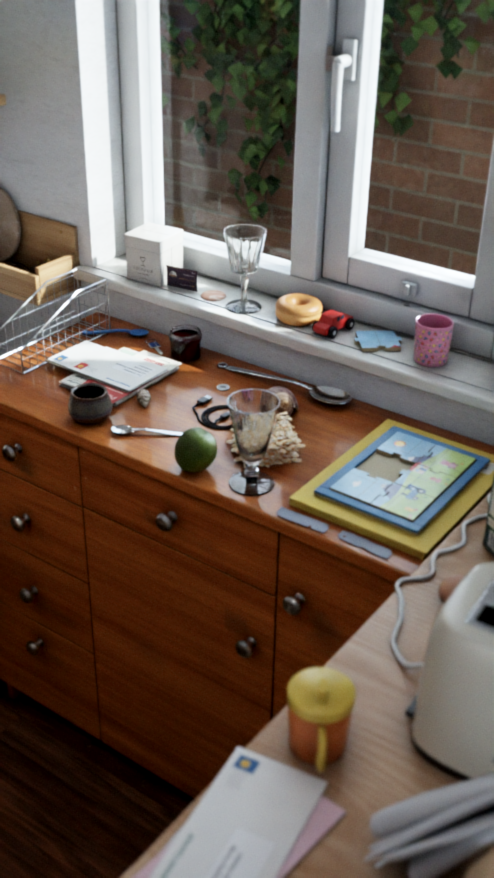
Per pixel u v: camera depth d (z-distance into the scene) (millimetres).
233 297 2146
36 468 1981
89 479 1896
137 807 2200
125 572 1949
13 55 2159
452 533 1534
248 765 1144
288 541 1654
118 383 1967
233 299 2137
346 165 1952
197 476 1728
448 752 1123
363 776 1139
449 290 1933
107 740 2243
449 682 1083
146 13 2088
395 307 1992
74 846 2114
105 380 1976
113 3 2084
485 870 900
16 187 2320
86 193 2199
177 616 1910
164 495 1789
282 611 1732
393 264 1999
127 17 2083
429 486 1667
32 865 2074
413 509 1610
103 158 2201
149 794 2230
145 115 2181
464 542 1506
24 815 2177
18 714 2422
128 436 1835
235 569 1759
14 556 2158
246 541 1713
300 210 2029
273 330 2011
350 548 1564
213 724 1984
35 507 2037
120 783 2254
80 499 1938
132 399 1953
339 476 1693
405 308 1980
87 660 2157
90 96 2113
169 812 2191
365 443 1802
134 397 1959
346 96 1893
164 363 2055
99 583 2015
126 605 1992
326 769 1147
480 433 1864
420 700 1136
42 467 1968
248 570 1740
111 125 2189
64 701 2283
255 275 2163
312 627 1704
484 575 1142
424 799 988
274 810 1092
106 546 1951
